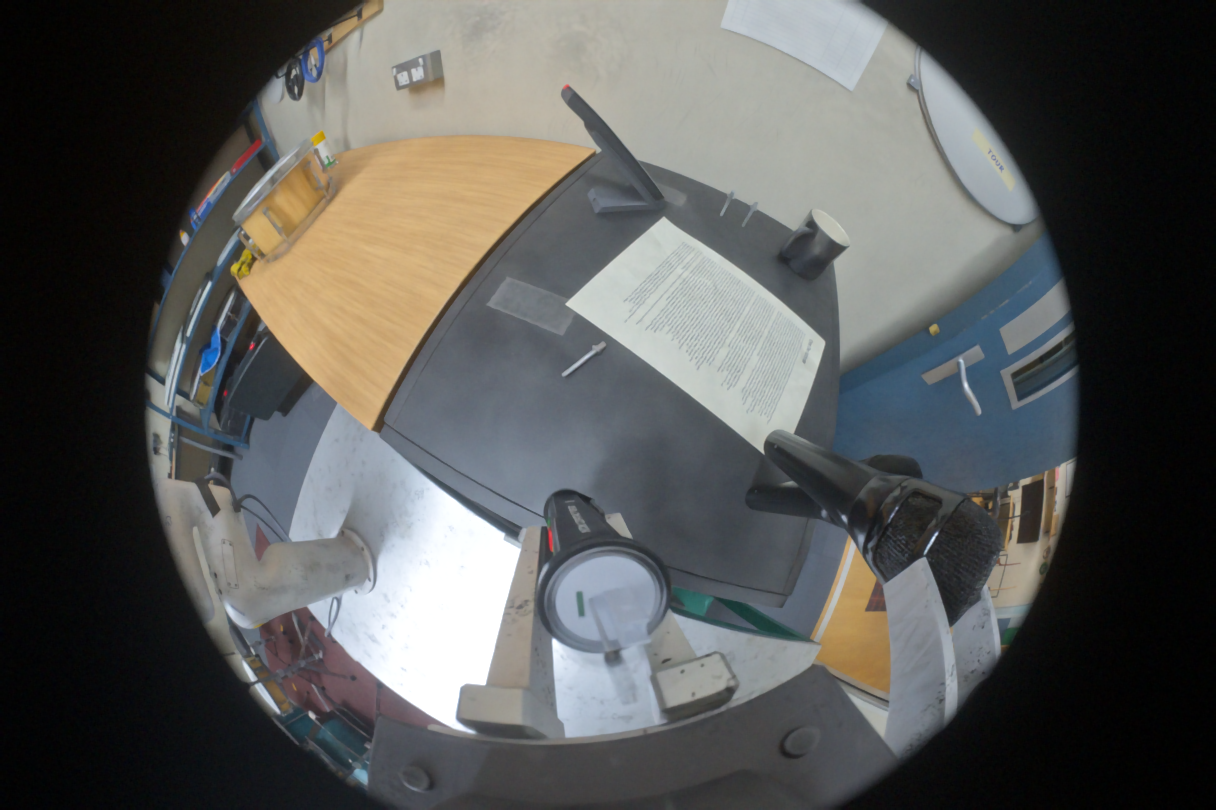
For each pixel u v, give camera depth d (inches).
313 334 10.41
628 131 15.24
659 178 16.14
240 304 23.31
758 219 16.14
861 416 22.49
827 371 13.02
